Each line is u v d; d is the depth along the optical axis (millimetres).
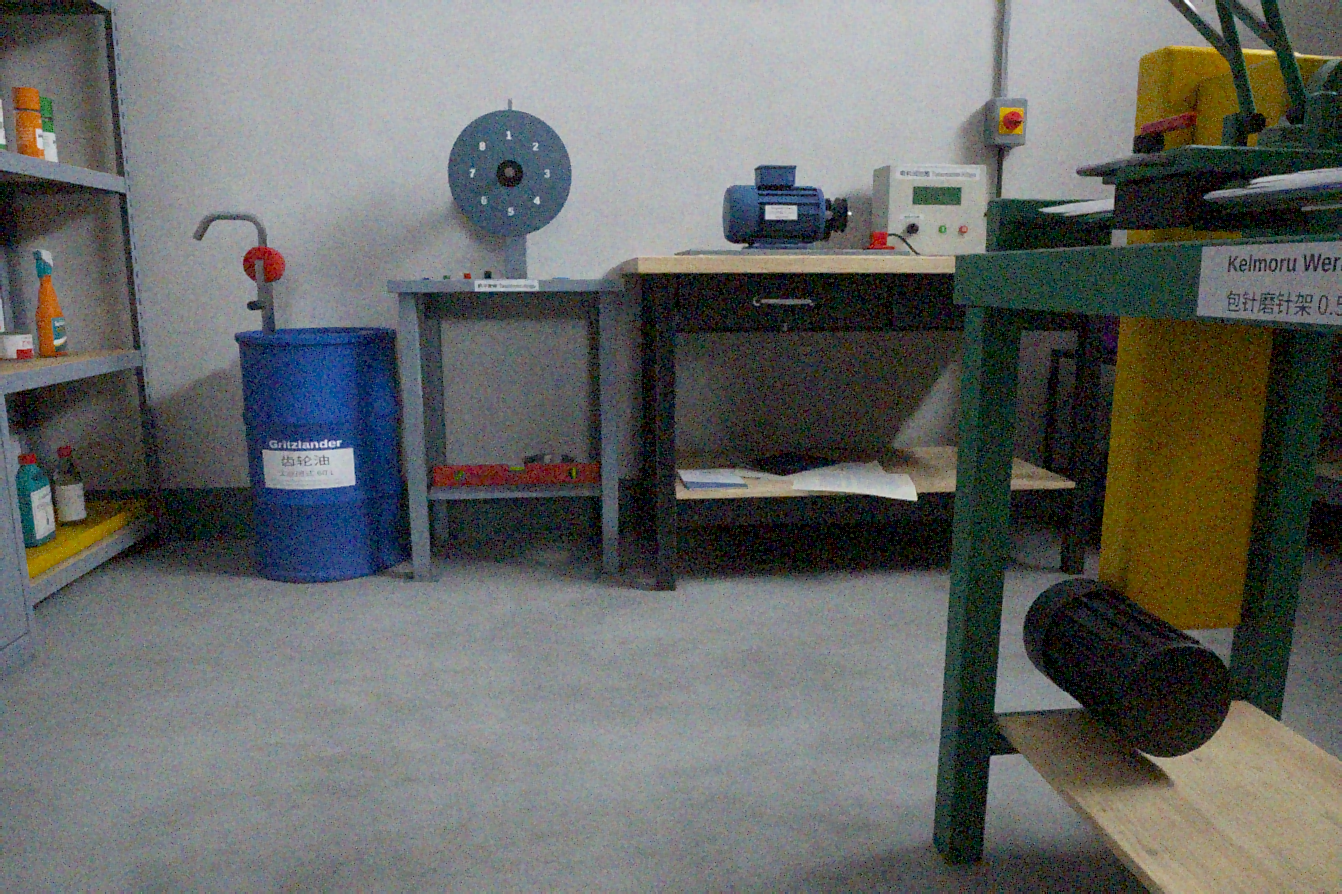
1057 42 2615
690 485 2211
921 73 2592
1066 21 2606
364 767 1403
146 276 2477
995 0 2575
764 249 2244
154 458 2523
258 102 2427
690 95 2539
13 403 2445
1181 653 950
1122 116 2674
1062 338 2781
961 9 2570
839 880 1135
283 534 2249
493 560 2446
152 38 2370
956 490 1115
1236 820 906
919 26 2567
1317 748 1043
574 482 2406
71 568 2088
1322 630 1922
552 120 2514
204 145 2432
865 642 1888
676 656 1823
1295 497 1117
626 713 1583
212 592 2190
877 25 2555
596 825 1255
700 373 2686
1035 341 2773
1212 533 1131
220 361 2539
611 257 2598
